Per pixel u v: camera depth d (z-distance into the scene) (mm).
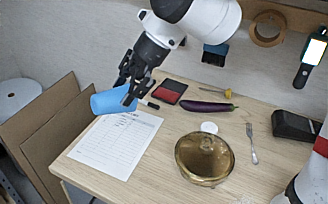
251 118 941
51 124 1210
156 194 707
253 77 976
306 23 760
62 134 1290
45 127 1181
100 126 888
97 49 1279
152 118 924
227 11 414
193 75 1100
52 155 1261
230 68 997
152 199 696
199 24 406
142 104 981
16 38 1546
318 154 517
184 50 1043
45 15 1302
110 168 763
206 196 707
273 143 855
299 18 761
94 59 1335
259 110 975
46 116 1332
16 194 1408
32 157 1150
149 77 528
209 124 816
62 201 1405
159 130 883
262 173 767
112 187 719
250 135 876
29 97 1438
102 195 701
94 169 761
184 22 400
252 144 841
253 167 782
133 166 770
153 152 812
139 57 536
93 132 867
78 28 1250
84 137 850
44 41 1436
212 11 396
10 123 1148
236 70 990
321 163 511
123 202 687
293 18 770
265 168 780
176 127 895
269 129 903
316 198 515
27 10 1342
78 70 1456
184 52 1049
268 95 993
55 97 1358
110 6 1082
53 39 1389
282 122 833
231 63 982
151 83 532
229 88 1008
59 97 1383
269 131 896
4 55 1620
